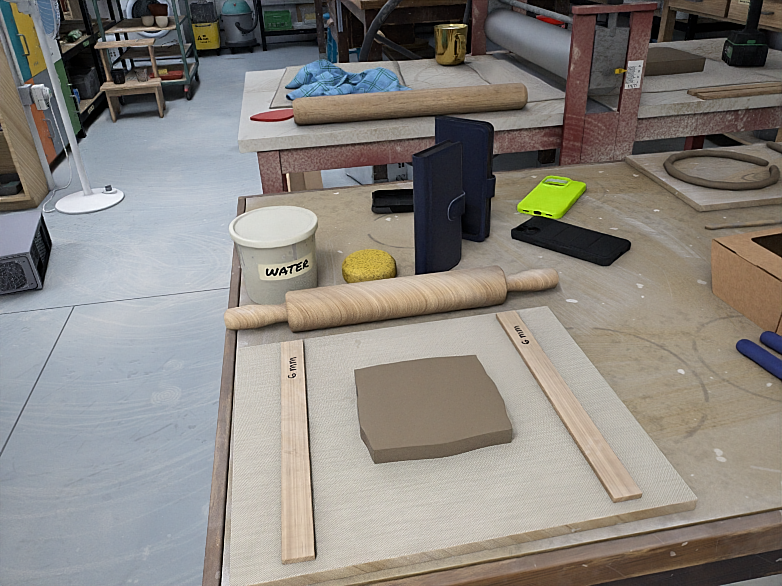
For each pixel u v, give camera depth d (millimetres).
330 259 904
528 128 1243
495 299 759
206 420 1794
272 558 466
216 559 482
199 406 1848
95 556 1416
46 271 2622
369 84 1405
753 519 497
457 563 472
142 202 3249
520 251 905
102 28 4783
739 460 549
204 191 3353
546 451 549
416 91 1212
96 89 4799
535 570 467
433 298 742
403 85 1460
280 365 669
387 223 1005
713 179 1085
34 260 2513
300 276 786
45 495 1576
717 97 1275
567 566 471
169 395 1896
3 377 2003
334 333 741
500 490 513
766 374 649
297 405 603
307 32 7011
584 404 599
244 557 467
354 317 733
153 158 3867
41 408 1865
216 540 497
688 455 557
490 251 908
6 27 3061
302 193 1130
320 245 945
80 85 4621
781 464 544
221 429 607
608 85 1205
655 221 976
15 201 3206
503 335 703
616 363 673
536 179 1149
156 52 5317
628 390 635
